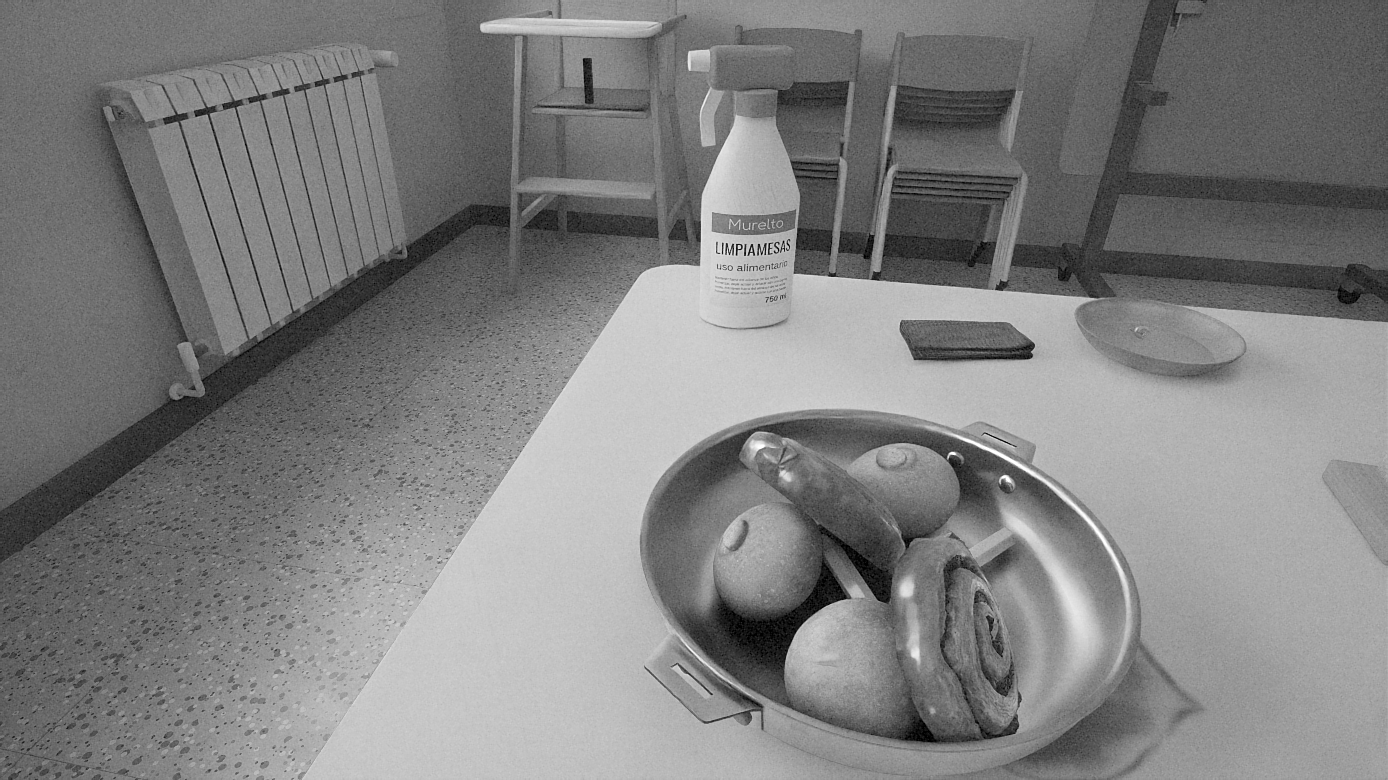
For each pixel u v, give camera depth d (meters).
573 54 2.649
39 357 1.395
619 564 0.471
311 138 1.869
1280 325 0.792
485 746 0.363
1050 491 0.453
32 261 1.364
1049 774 0.354
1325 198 2.150
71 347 1.453
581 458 0.568
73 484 1.474
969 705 0.311
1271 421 0.628
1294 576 0.470
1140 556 0.484
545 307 2.349
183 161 1.508
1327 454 0.587
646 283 0.867
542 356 2.068
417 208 2.622
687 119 2.688
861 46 2.468
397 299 2.386
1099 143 2.219
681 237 2.901
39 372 1.398
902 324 0.759
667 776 0.351
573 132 2.788
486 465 1.630
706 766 0.355
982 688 0.314
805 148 2.262
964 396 0.656
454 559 0.473
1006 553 0.468
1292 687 0.399
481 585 0.454
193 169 1.572
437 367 2.006
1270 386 0.679
